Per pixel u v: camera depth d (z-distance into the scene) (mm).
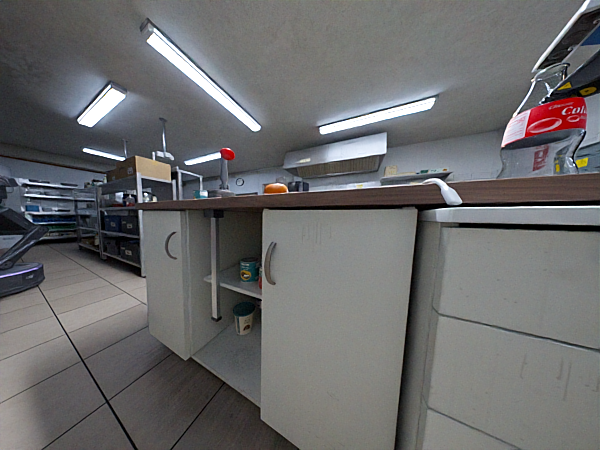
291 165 2638
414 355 230
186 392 519
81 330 787
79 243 2494
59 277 1433
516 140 205
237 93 1537
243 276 538
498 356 156
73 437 411
